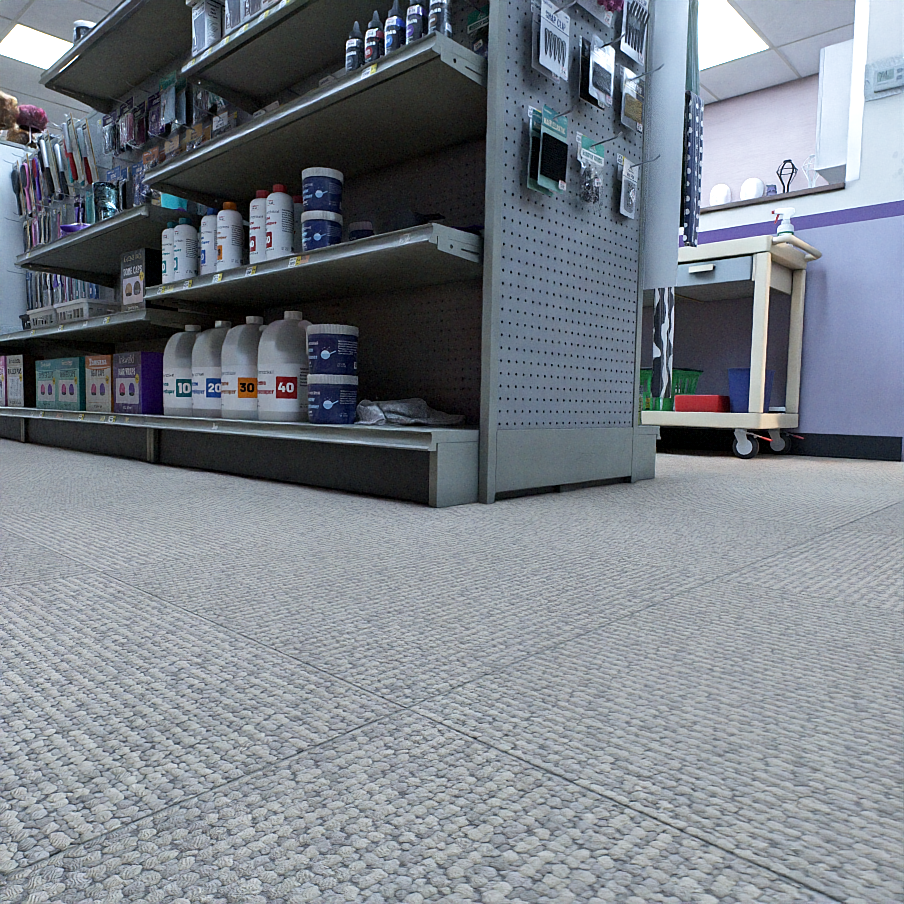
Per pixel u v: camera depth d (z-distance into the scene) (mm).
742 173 5628
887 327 2848
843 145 3490
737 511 1359
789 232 2968
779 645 588
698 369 3390
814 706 468
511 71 1374
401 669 520
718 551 973
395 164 1931
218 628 605
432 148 1797
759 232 3173
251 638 581
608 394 1718
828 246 2984
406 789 358
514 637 596
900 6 2776
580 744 409
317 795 351
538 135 1406
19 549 903
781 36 4722
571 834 323
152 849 307
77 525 1080
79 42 2660
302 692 475
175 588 731
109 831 319
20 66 5356
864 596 750
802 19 4513
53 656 533
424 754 394
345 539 1009
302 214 1599
